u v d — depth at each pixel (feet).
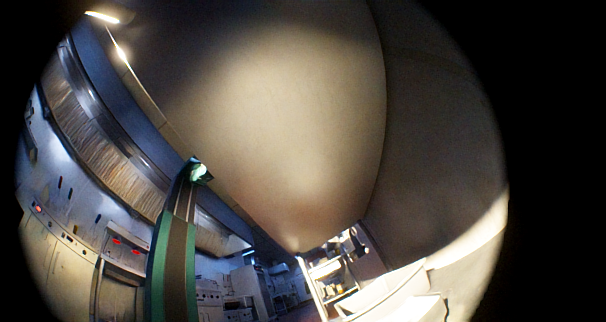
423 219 1.113
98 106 3.030
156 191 6.705
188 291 1.586
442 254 0.665
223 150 1.152
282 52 0.715
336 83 0.930
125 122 3.324
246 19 0.494
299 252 3.384
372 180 2.104
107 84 2.243
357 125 1.270
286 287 18.609
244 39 0.607
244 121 1.033
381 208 2.258
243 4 0.394
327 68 0.830
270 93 0.925
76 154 2.605
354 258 3.526
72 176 2.347
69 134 1.907
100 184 3.965
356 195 2.257
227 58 0.683
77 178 2.641
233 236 12.039
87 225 2.706
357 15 0.402
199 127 0.968
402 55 0.467
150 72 0.567
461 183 0.391
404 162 1.283
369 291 1.764
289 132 1.185
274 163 1.371
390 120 1.221
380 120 1.273
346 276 8.165
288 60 0.764
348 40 0.629
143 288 3.986
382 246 2.546
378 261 2.894
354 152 1.532
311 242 3.127
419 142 0.897
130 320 2.253
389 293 0.777
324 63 0.798
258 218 1.903
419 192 1.131
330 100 1.038
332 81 0.915
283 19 0.518
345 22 0.494
